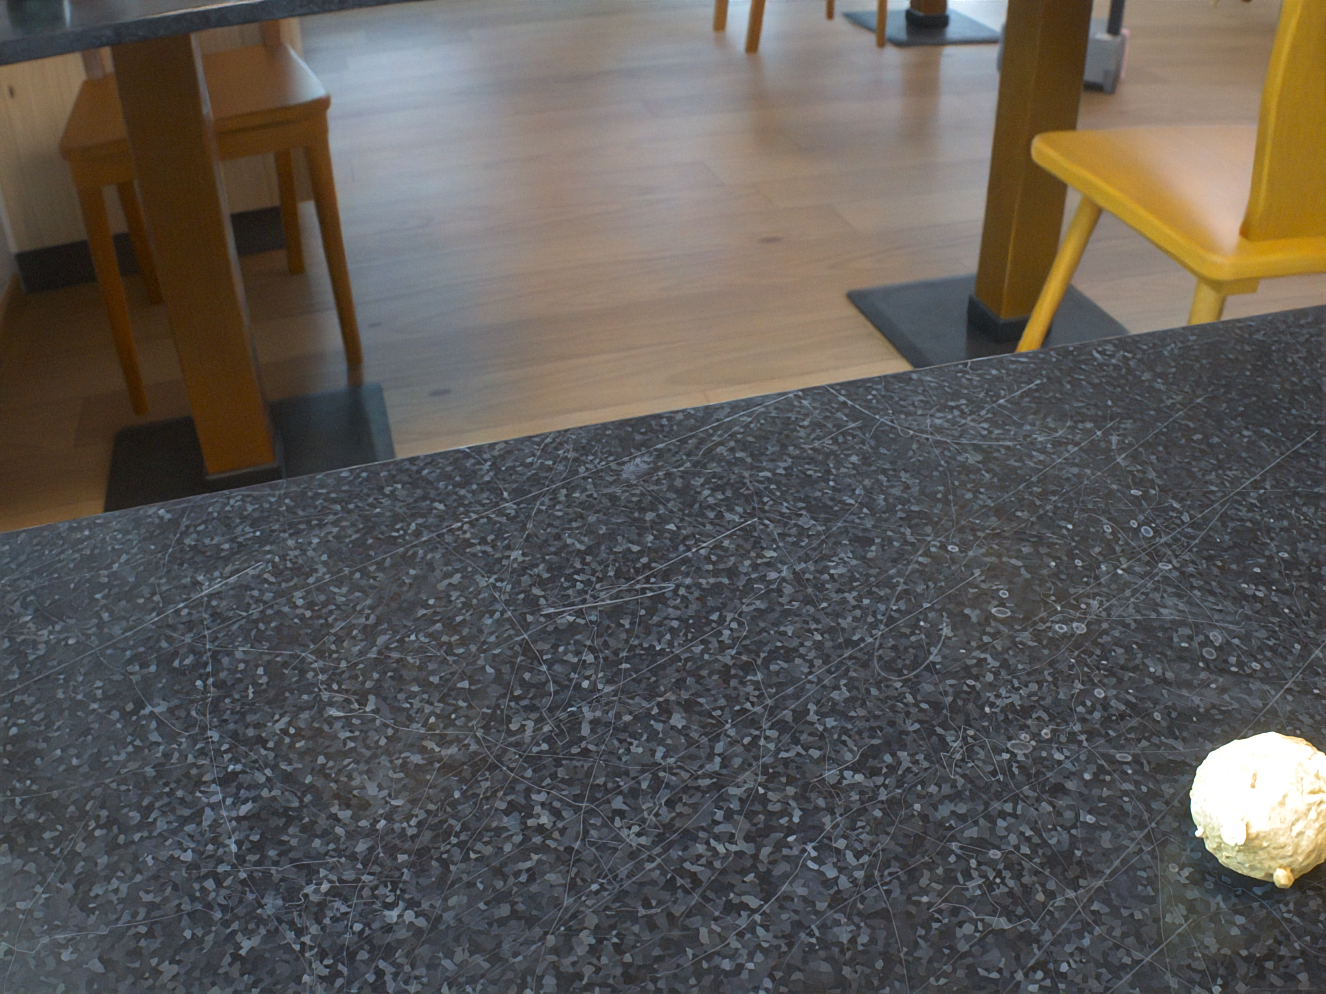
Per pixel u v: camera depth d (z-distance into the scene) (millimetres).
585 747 282
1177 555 340
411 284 2171
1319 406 410
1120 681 298
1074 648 309
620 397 1844
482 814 264
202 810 262
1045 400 410
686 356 1948
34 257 2143
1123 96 3196
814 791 271
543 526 351
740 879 251
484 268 2222
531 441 388
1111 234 2385
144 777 269
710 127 2877
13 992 219
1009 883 249
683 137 2816
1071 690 296
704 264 2232
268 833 258
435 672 302
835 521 354
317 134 1691
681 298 2117
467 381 1884
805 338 2000
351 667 302
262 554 340
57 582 327
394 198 2518
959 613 321
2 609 317
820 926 241
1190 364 433
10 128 1977
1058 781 272
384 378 1894
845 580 332
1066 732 284
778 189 2543
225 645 308
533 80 3217
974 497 364
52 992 220
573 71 3284
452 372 1908
